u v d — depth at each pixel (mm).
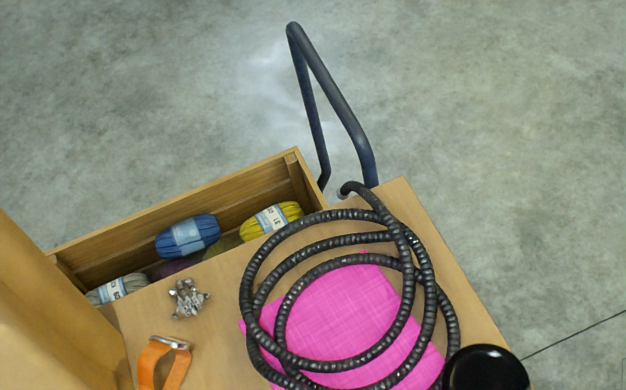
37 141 2225
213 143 2112
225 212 1590
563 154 1907
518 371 614
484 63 2122
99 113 2250
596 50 2085
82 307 701
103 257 1544
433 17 2258
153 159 2114
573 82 2034
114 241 1519
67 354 622
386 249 803
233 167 2052
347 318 762
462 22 2227
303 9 2369
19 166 2179
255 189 1570
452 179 1917
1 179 2161
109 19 2490
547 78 2056
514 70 2090
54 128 2244
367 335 748
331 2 2367
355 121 1028
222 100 2201
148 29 2431
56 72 2383
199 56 2322
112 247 1531
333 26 2304
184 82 2268
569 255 1747
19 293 585
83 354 683
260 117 2140
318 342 752
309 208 1658
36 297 613
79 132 2218
